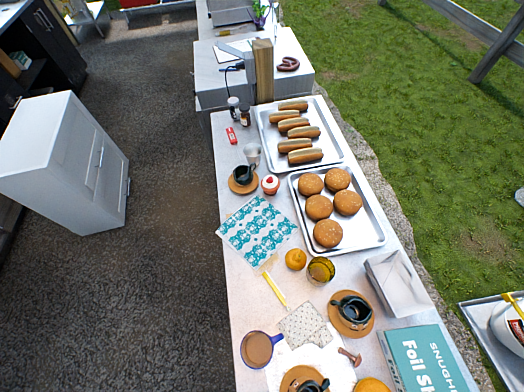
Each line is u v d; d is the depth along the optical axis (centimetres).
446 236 167.6
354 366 57.7
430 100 247.3
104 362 140.0
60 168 134.8
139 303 156.8
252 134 108.2
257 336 64.0
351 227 80.0
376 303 67.2
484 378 124.6
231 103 105.1
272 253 76.9
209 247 174.9
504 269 153.2
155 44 358.5
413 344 56.5
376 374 58.6
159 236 182.6
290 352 62.2
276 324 65.7
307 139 98.6
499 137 213.7
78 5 378.9
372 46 313.5
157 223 189.0
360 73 282.0
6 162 128.7
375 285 64.9
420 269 156.4
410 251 163.3
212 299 155.1
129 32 388.1
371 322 63.6
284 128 103.5
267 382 59.2
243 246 78.7
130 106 276.9
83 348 144.8
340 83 274.0
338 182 84.7
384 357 60.3
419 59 287.1
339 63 296.8
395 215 178.7
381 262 69.1
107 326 150.5
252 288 71.7
